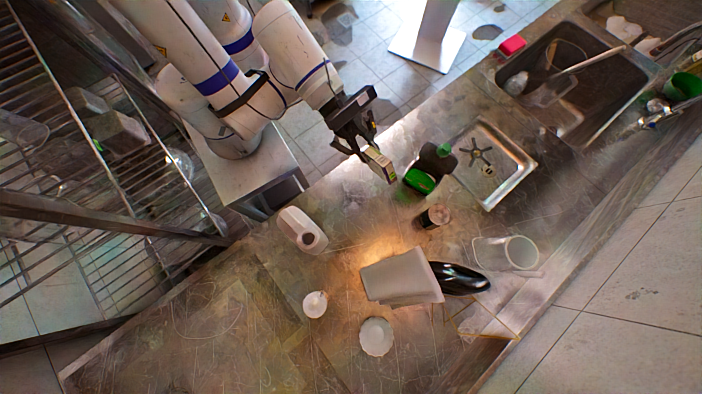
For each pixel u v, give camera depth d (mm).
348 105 460
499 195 815
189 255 1107
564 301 575
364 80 1920
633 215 656
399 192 801
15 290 722
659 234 542
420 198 796
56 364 688
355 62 1973
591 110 1195
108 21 1554
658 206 618
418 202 792
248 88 505
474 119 894
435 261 731
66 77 1120
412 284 563
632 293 470
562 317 540
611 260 578
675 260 465
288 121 1791
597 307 498
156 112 1504
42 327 716
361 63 1971
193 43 415
